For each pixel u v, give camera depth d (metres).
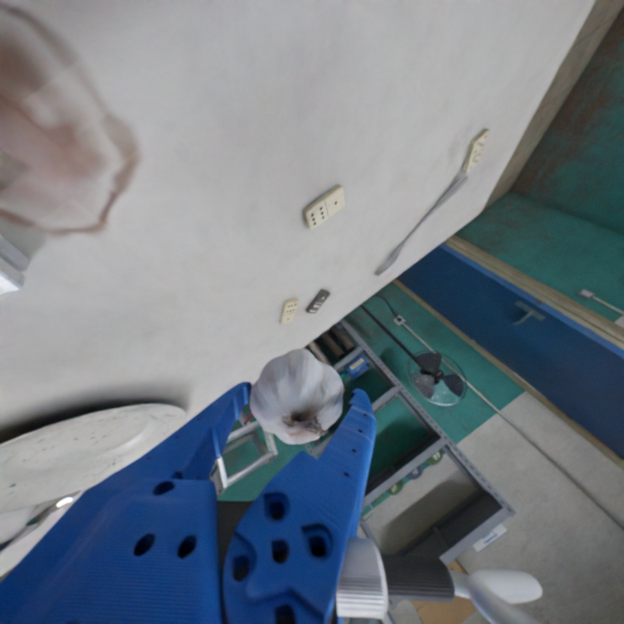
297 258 0.259
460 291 1.646
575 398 1.378
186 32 0.105
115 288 0.171
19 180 0.109
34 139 0.103
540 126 1.783
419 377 1.566
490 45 0.198
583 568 1.236
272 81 0.135
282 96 0.142
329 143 0.182
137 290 0.182
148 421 0.327
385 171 0.237
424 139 0.235
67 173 0.116
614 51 1.417
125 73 0.104
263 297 0.276
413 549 1.455
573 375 1.286
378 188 0.250
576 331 1.111
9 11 0.081
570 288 1.832
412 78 0.181
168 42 0.104
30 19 0.084
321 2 0.122
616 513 1.281
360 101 0.171
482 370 1.777
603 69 1.488
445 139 0.252
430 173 0.281
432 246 0.455
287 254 0.245
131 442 0.340
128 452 0.339
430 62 0.179
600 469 1.370
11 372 0.173
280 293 0.289
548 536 1.321
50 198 0.119
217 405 0.095
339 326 2.248
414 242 0.396
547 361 1.380
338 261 0.309
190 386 0.331
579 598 1.200
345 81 0.156
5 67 0.087
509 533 1.372
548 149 1.941
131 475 0.061
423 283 1.993
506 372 1.723
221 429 0.088
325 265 0.299
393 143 0.217
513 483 1.458
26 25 0.084
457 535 1.302
